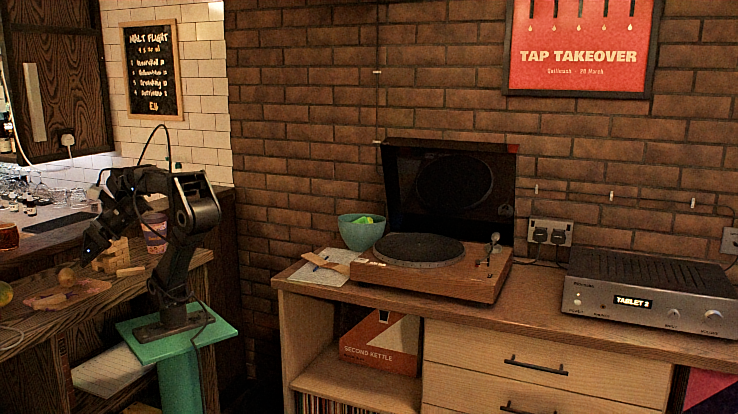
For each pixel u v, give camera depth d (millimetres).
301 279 1688
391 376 1907
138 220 1853
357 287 1637
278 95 2152
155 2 2292
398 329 1898
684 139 1609
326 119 2090
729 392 1494
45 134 2230
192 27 2244
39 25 2166
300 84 2105
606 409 1379
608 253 1607
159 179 1127
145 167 1219
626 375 1336
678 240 1679
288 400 1867
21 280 1414
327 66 2038
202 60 2263
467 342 1498
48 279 1424
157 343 1206
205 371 1797
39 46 2186
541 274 1743
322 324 2057
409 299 1552
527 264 1822
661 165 1653
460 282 1489
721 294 1304
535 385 1445
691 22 1523
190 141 2397
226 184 2371
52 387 1247
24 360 1270
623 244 1752
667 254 1707
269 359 2521
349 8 1941
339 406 1825
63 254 1603
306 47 2055
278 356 2493
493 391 1502
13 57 2082
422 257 1599
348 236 1901
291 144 2183
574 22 1643
